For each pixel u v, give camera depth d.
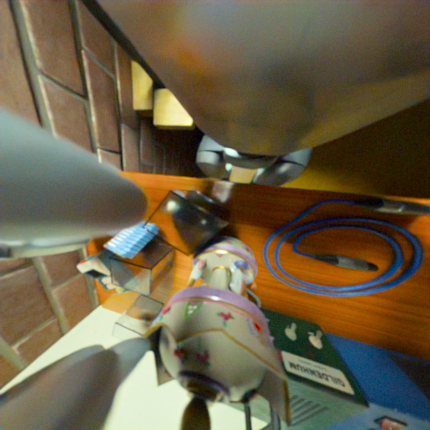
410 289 0.176
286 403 0.062
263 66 0.051
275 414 0.143
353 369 0.180
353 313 0.208
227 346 0.065
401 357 0.200
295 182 0.917
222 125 0.121
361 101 0.064
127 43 0.238
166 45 0.054
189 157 0.822
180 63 0.060
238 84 0.062
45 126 0.218
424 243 0.154
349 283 0.192
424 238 0.153
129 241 0.182
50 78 0.211
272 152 0.182
